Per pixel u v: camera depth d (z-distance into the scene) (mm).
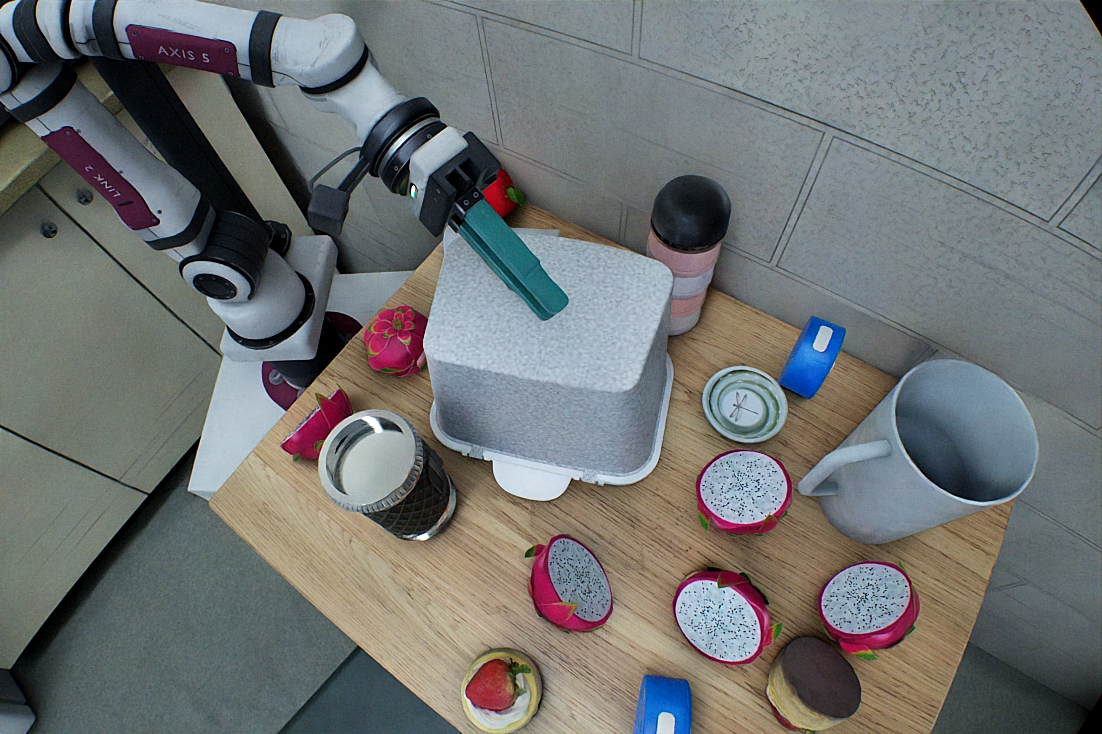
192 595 1340
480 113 765
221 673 1248
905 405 526
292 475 676
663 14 494
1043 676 1027
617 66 572
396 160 389
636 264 539
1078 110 336
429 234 1173
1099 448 540
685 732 441
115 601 1345
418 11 674
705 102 544
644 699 474
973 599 537
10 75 363
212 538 1406
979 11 337
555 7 557
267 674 1241
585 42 571
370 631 585
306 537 639
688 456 642
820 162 518
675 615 548
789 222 597
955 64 376
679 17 488
